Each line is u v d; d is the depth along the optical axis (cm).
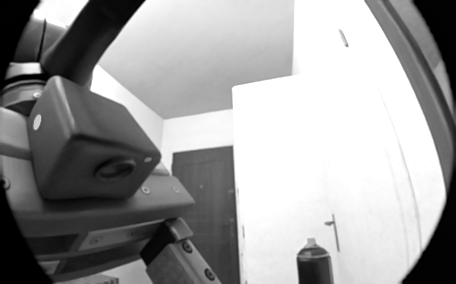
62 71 7.8
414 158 40.7
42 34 10.5
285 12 148.4
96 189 5.8
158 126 292.0
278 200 131.7
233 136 269.4
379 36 47.4
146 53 182.2
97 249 6.7
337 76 78.1
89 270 7.2
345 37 66.0
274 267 117.2
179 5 140.0
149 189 8.4
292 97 156.9
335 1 68.4
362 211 68.3
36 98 6.5
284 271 115.0
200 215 240.0
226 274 208.3
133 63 193.0
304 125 146.1
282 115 153.4
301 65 160.2
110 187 6.1
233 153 259.2
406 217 42.7
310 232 119.6
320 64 98.8
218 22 155.8
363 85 59.0
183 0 136.5
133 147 5.7
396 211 45.7
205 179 255.4
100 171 5.1
